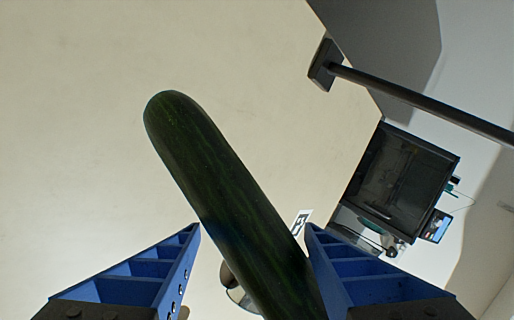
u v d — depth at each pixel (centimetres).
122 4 16.1
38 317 7.0
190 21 20.5
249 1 23.7
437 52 112.5
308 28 32.2
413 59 118.3
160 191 26.8
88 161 19.6
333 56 37.4
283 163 43.3
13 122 14.4
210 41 22.9
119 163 21.8
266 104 33.2
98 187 21.2
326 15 141.6
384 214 82.5
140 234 27.2
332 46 35.9
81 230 21.6
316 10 144.7
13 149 15.0
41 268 19.9
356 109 57.3
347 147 63.9
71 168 18.7
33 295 20.2
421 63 116.4
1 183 15.2
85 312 7.5
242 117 31.0
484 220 101.2
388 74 124.5
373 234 126.1
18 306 19.4
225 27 23.3
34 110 15.1
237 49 25.7
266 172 40.7
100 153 20.1
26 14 12.5
